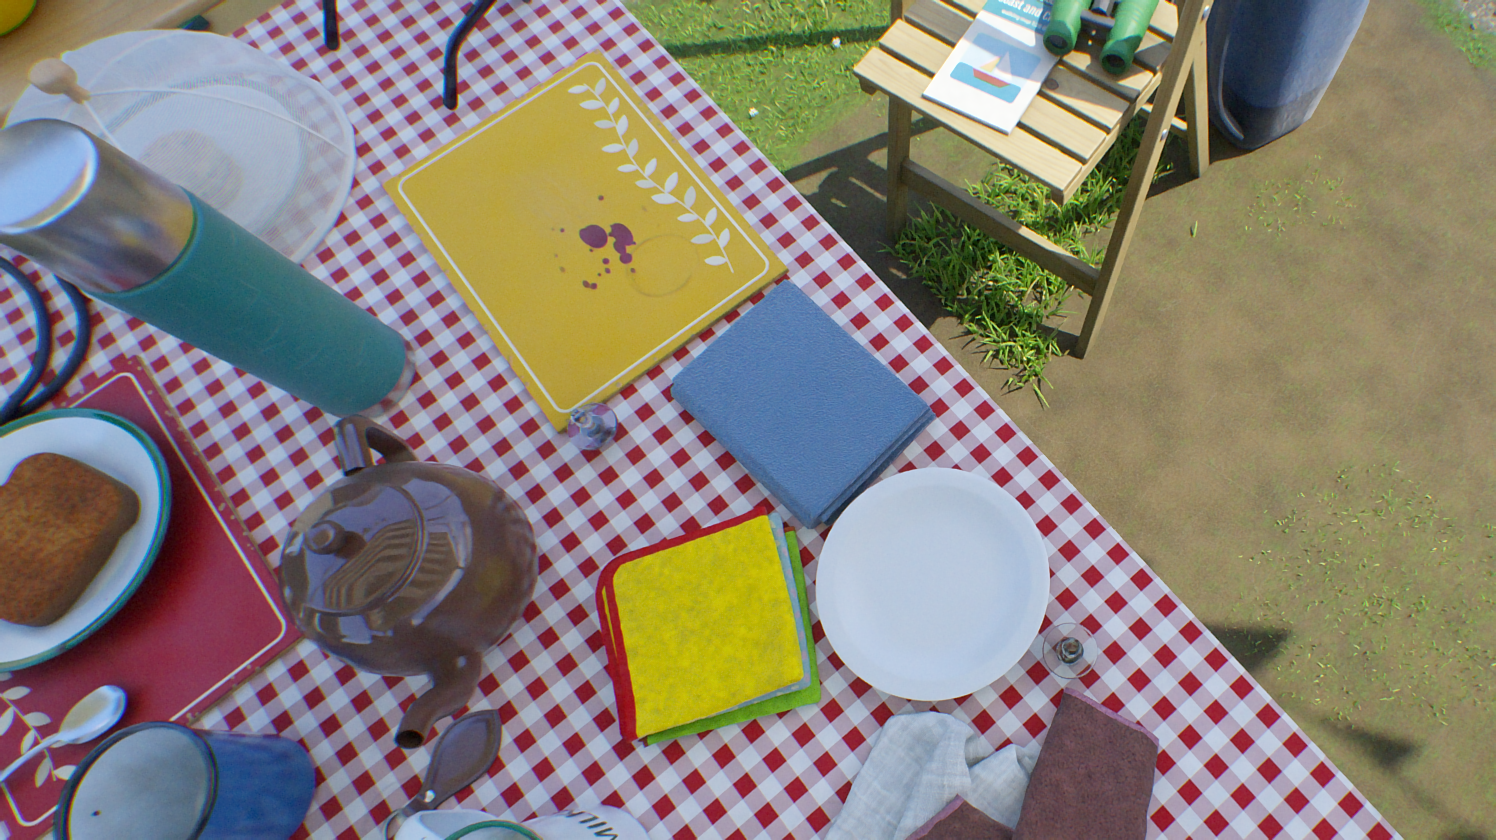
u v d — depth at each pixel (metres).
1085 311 1.494
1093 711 0.563
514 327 0.667
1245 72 1.415
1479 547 1.348
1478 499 1.372
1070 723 0.558
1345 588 1.335
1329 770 0.557
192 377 0.668
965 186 1.579
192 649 0.598
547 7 0.771
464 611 0.527
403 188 0.710
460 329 0.674
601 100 0.731
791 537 0.605
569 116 0.727
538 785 0.568
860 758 0.567
